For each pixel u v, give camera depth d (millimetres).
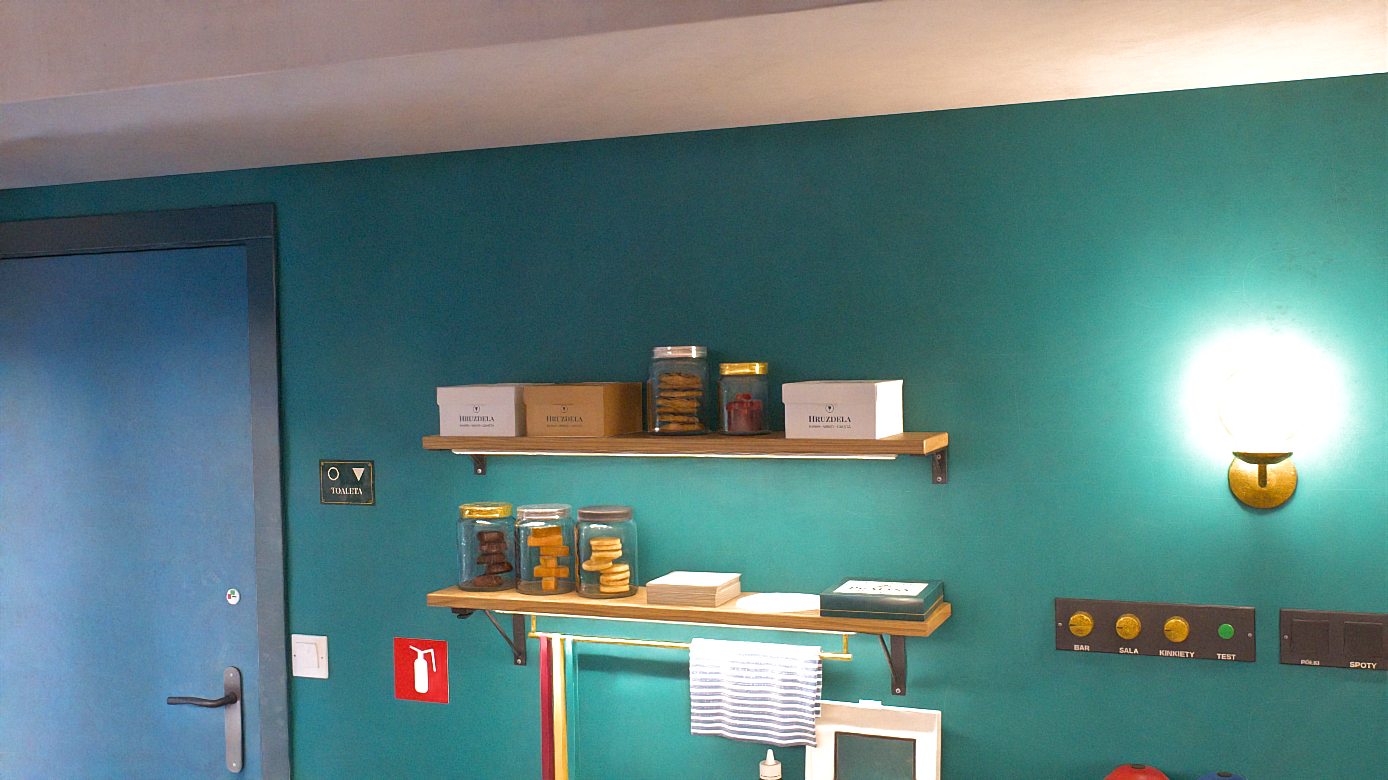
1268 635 2087
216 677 2862
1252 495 2077
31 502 3042
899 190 2279
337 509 2729
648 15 1616
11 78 2000
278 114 2151
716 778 2439
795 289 2353
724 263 2401
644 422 2469
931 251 2263
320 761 2765
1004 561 2234
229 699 2821
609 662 2512
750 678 2313
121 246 2903
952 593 2268
